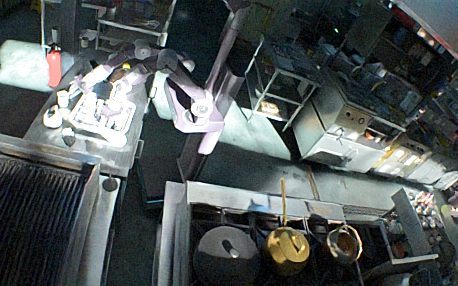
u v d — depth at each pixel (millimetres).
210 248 865
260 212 1182
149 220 1933
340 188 3059
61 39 1863
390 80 2465
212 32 4834
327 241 1129
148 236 1843
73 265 820
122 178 1336
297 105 3320
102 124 1170
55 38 2539
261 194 1266
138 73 1062
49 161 1017
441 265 1663
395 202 2079
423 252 1661
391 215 3252
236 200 1184
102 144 1402
